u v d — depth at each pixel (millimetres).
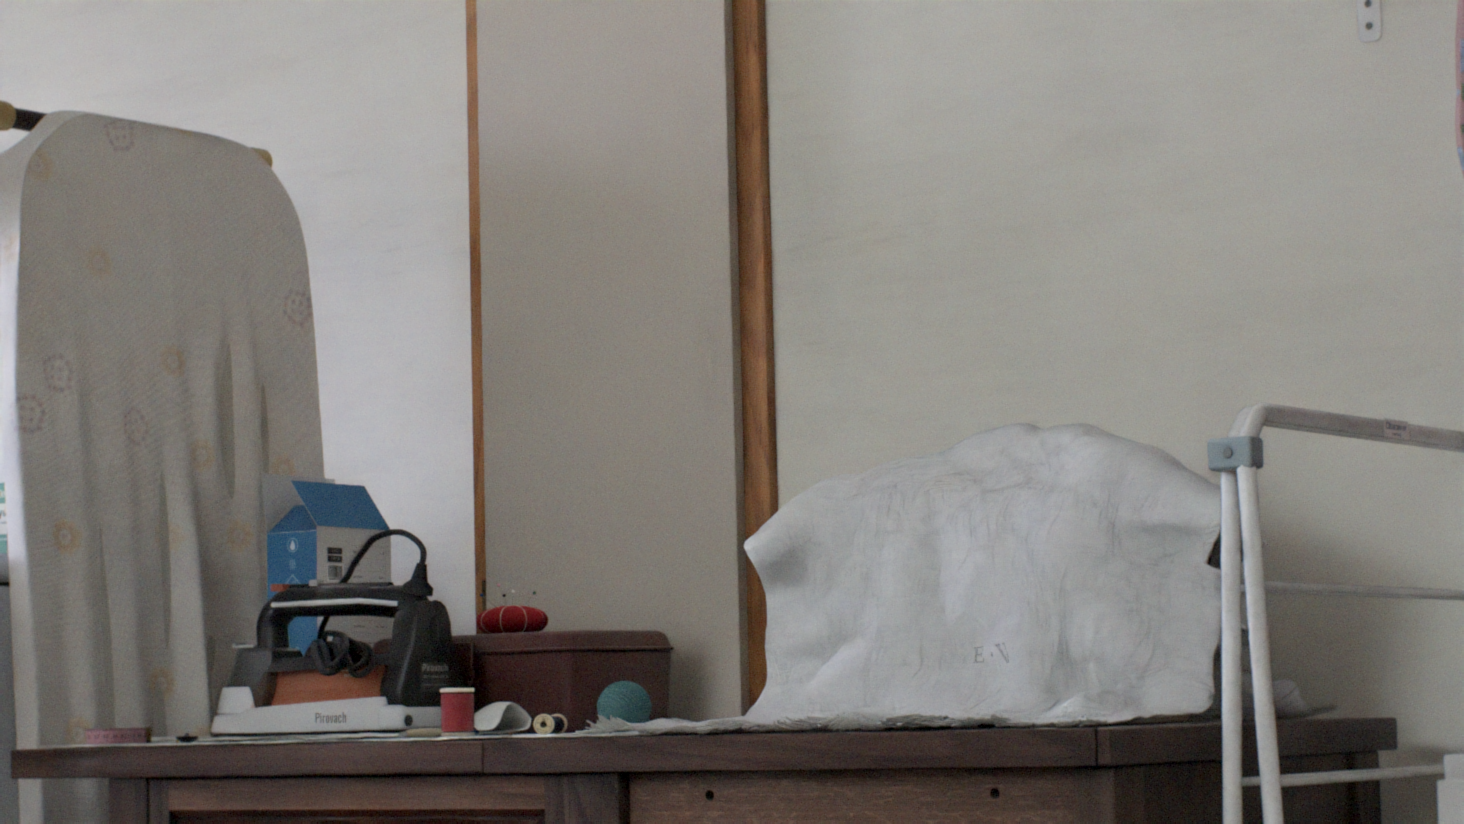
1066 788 2506
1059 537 2782
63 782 3352
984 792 2551
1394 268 3021
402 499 3764
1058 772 2511
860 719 2771
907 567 2893
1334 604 3035
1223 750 2468
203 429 3586
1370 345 3030
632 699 2878
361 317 3823
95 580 3429
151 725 3468
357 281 3831
